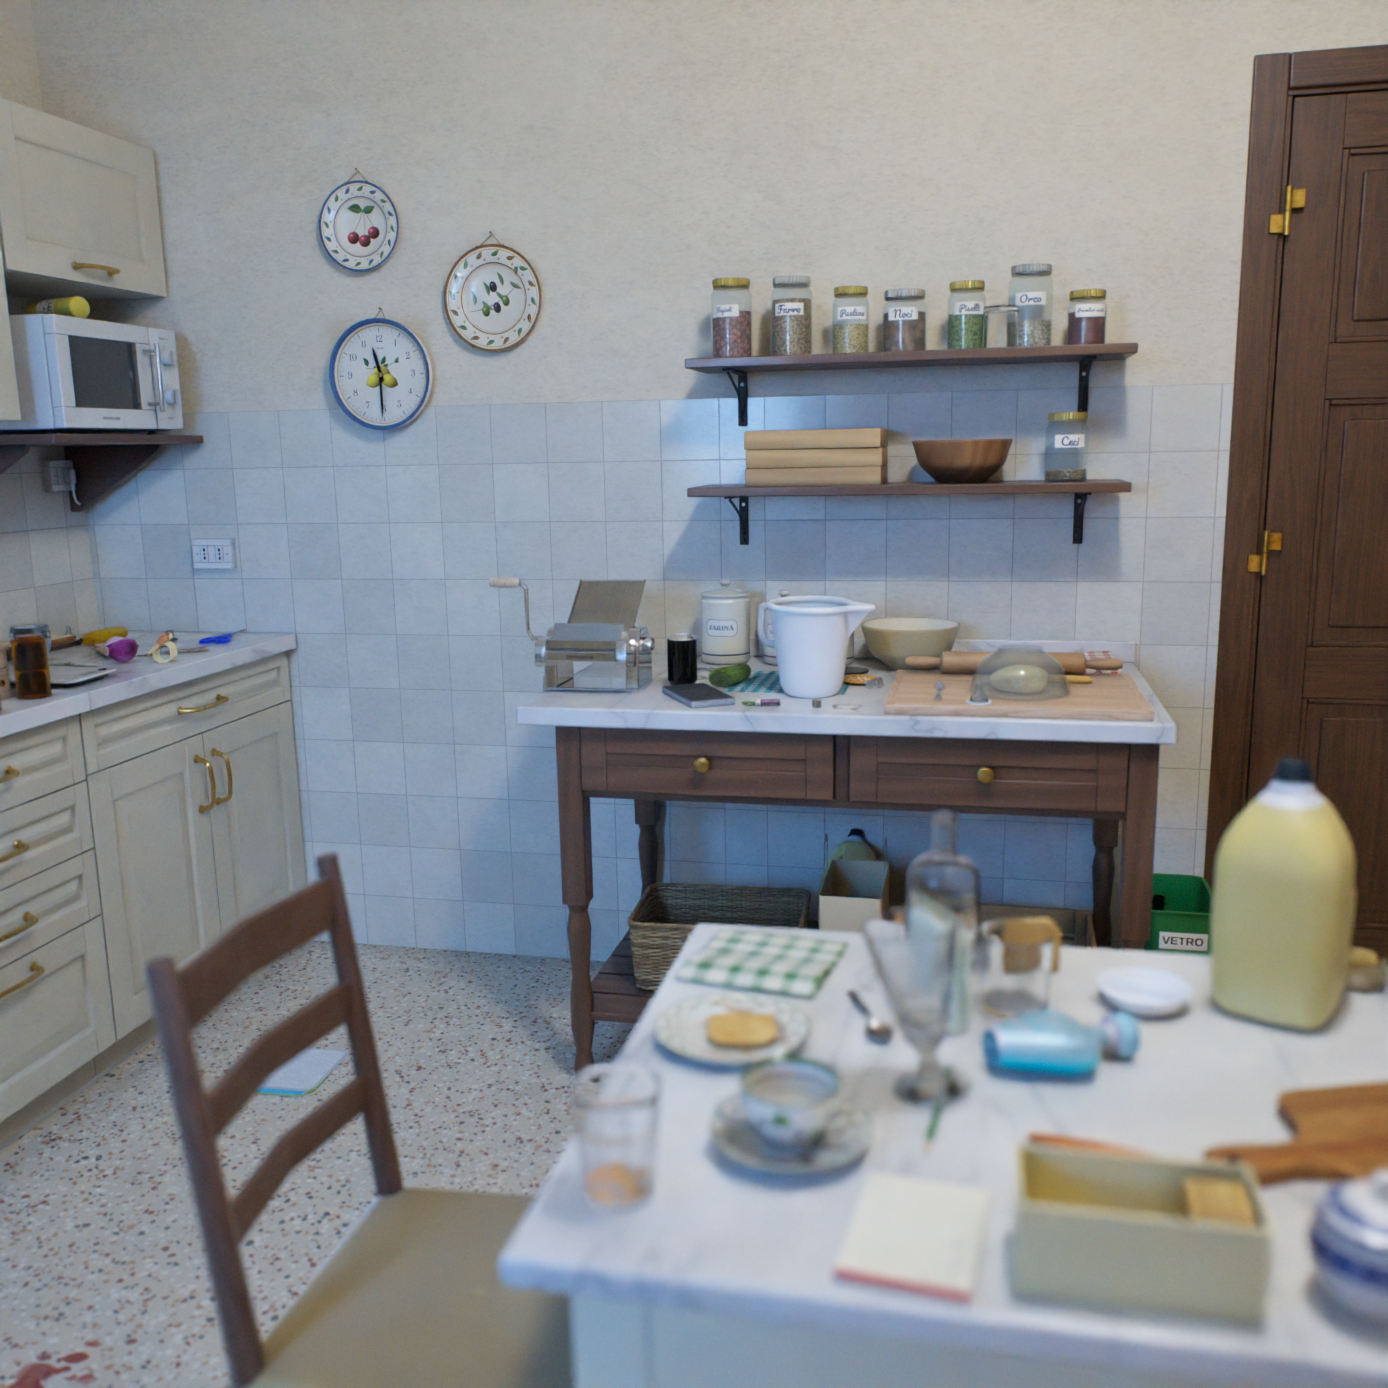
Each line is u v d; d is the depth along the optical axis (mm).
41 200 2929
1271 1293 926
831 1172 1091
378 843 3584
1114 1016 1276
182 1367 1971
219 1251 1274
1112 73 2810
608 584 2939
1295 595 2933
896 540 3108
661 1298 961
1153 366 2906
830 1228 1013
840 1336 985
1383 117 2714
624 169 3081
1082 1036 1237
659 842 3397
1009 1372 959
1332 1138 1099
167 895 3019
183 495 3509
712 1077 1260
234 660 3215
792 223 3019
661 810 3378
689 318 3115
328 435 3381
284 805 3527
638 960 2877
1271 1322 896
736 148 3015
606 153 3083
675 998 1442
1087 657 2975
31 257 2902
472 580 3371
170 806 3023
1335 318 2810
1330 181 2758
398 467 3355
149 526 3551
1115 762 2421
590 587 2942
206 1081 2872
